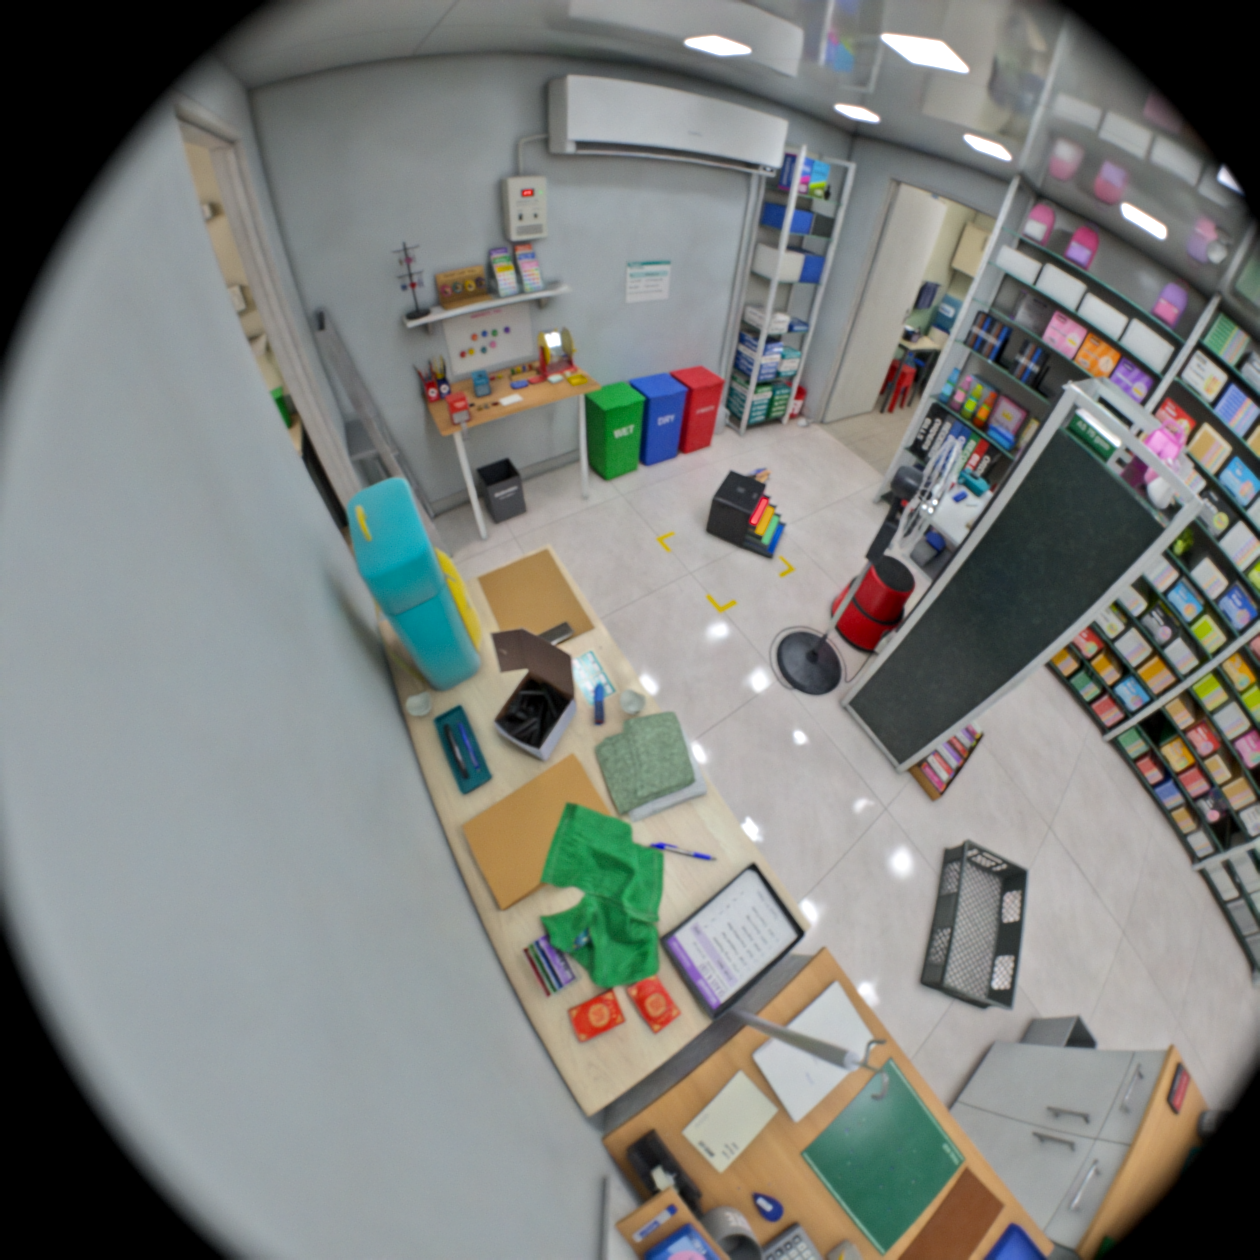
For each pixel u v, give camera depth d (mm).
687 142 1571
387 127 1038
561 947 674
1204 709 1551
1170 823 1808
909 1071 603
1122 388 1425
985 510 1154
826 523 2893
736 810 1765
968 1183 456
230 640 313
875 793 1853
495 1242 185
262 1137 106
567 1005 649
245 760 273
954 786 1898
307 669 482
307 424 1354
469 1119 288
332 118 886
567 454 2897
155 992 101
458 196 1422
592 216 1831
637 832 835
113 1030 69
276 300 986
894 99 1038
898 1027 1309
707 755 1889
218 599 310
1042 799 1881
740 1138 539
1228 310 854
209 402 369
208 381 372
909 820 1791
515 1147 317
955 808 1834
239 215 729
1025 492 1004
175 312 287
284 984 195
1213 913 1440
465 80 1051
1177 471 810
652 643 2188
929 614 1468
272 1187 90
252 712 312
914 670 1627
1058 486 914
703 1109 569
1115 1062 671
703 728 1959
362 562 655
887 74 809
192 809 189
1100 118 406
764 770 1874
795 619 2374
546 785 829
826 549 2737
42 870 69
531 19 725
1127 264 1249
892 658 1706
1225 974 1200
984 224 3229
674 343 2746
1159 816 1836
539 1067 532
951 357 2445
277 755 329
